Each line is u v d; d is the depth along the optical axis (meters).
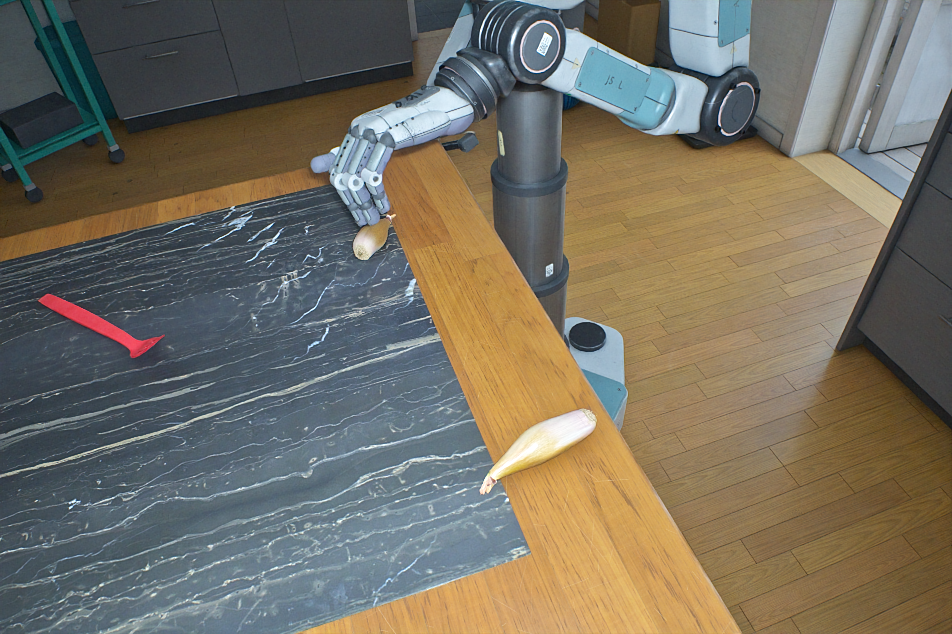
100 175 2.976
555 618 0.405
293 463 0.499
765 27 2.671
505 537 0.445
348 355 0.580
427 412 0.528
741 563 1.479
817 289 2.131
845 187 2.551
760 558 1.485
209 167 2.957
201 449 0.514
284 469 0.496
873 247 2.272
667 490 1.630
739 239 2.347
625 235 2.401
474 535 0.448
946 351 1.581
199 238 0.726
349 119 3.216
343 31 3.219
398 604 0.418
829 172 2.635
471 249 0.684
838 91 2.576
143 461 0.508
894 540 1.490
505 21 0.592
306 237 0.714
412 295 0.634
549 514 0.458
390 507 0.467
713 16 0.705
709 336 2.006
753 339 1.986
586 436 0.492
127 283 0.675
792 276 2.185
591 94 0.669
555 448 0.475
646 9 3.236
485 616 0.409
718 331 2.020
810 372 1.877
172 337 0.610
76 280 0.684
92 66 3.210
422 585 0.424
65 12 3.252
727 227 2.402
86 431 0.533
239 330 0.612
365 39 3.280
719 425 1.763
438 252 0.684
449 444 0.504
